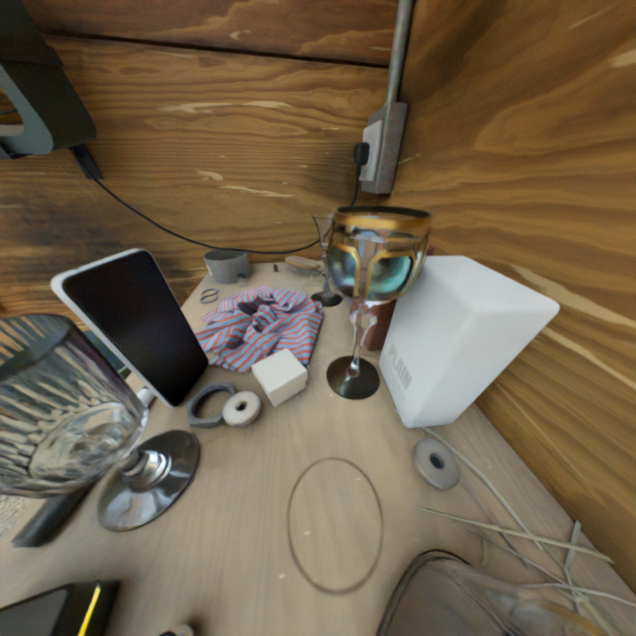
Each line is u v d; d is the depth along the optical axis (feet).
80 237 1.636
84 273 0.451
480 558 0.471
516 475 0.604
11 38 0.832
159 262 1.855
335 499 0.553
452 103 0.777
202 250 1.855
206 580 0.440
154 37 1.119
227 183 1.578
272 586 0.435
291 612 0.409
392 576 0.448
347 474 0.600
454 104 0.769
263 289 1.547
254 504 0.542
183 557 0.466
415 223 0.394
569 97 0.465
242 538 0.491
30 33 0.899
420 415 0.640
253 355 0.941
